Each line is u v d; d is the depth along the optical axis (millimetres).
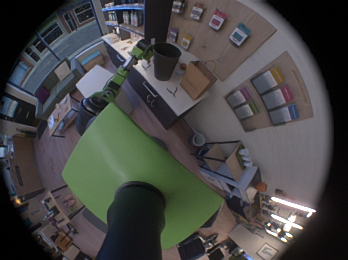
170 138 1523
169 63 462
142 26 456
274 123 310
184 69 737
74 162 88
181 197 107
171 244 88
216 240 1304
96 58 1201
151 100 1035
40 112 641
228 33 209
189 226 100
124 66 330
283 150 294
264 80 244
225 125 849
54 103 896
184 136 1565
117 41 713
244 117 546
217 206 112
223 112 768
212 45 363
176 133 1550
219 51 365
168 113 861
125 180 100
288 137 233
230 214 1499
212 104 834
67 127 1208
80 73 1009
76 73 927
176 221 100
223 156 1130
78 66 964
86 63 1109
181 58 693
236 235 1118
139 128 113
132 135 109
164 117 1059
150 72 700
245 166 677
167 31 476
